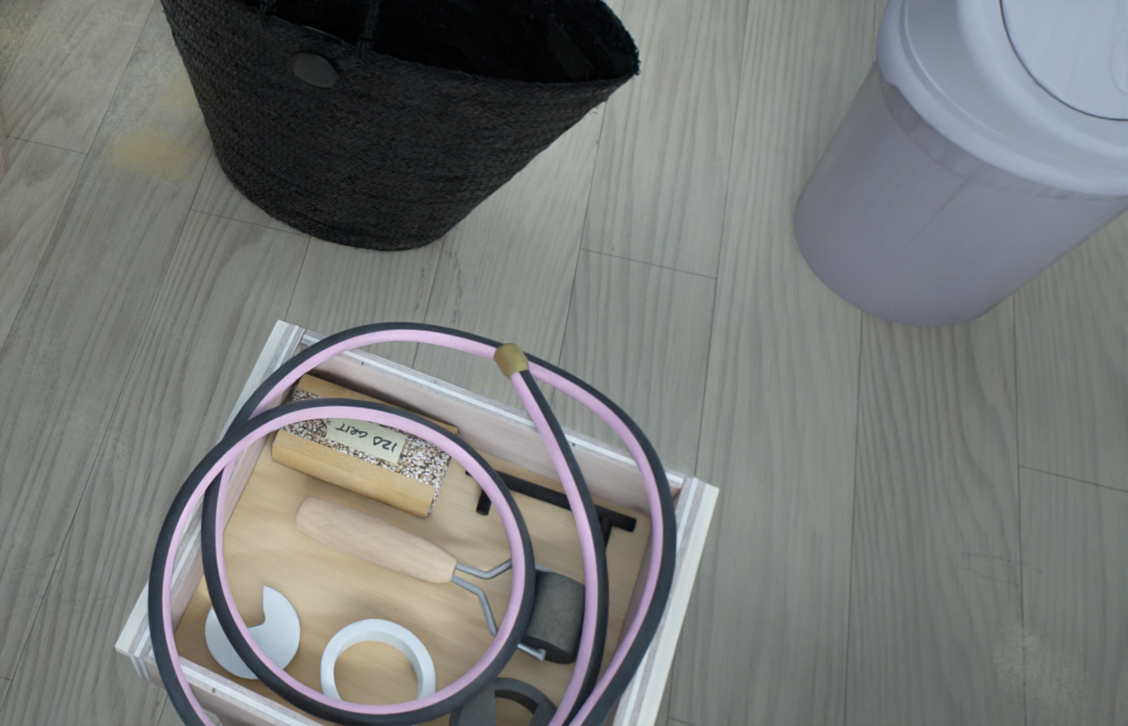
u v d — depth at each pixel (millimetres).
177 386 1544
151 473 1485
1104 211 1238
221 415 1518
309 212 1585
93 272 1646
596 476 758
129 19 1886
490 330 1549
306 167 1500
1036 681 1278
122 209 1697
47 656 1378
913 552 1358
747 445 1440
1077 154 1155
